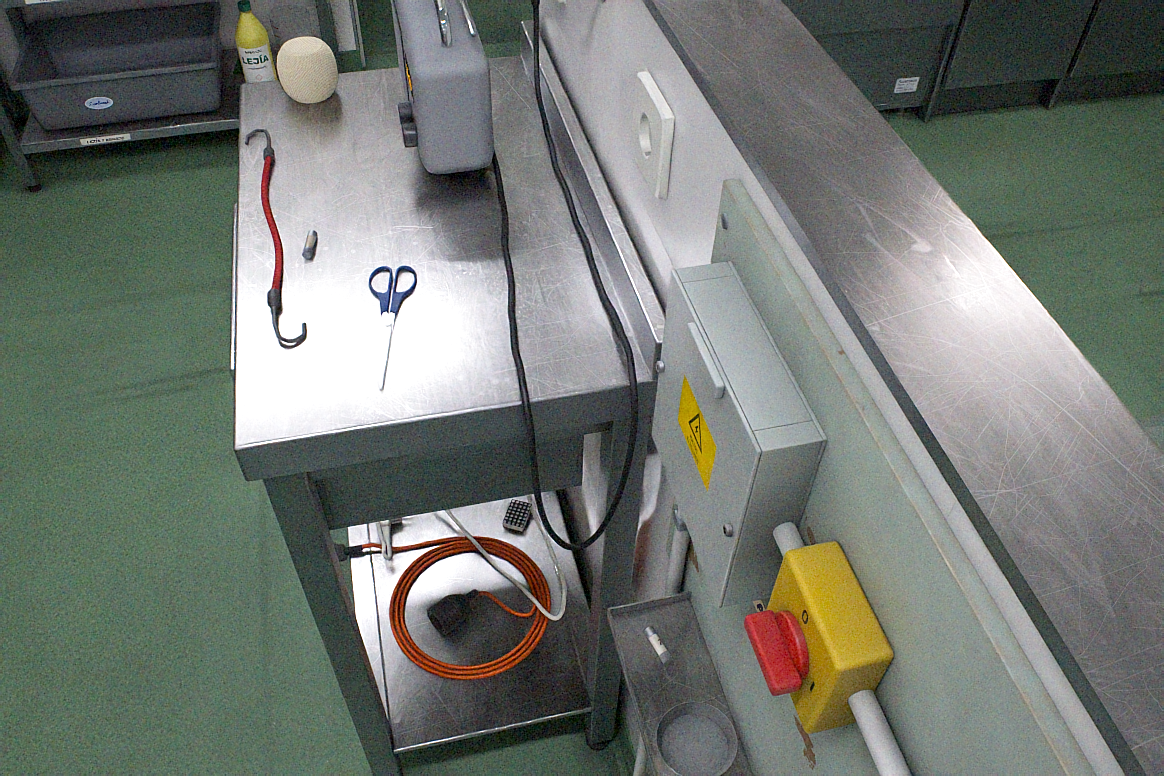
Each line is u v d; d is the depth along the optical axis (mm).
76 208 2534
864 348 515
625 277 931
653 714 850
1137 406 2117
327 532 998
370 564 1594
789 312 587
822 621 527
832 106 668
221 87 2693
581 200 1077
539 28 1288
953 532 462
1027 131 2914
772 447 555
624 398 902
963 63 2774
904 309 521
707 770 815
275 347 913
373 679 1253
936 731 483
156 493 1891
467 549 1612
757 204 640
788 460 566
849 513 547
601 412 909
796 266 594
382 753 1367
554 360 909
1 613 1696
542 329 938
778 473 574
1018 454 451
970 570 446
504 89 1256
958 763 466
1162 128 2956
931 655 477
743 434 570
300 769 1520
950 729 469
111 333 2204
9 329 2206
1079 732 387
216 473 1929
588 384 889
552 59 1235
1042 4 2686
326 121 1193
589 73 1048
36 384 2087
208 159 2704
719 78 691
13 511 1851
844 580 546
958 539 458
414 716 1413
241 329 929
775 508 602
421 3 1085
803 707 567
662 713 851
